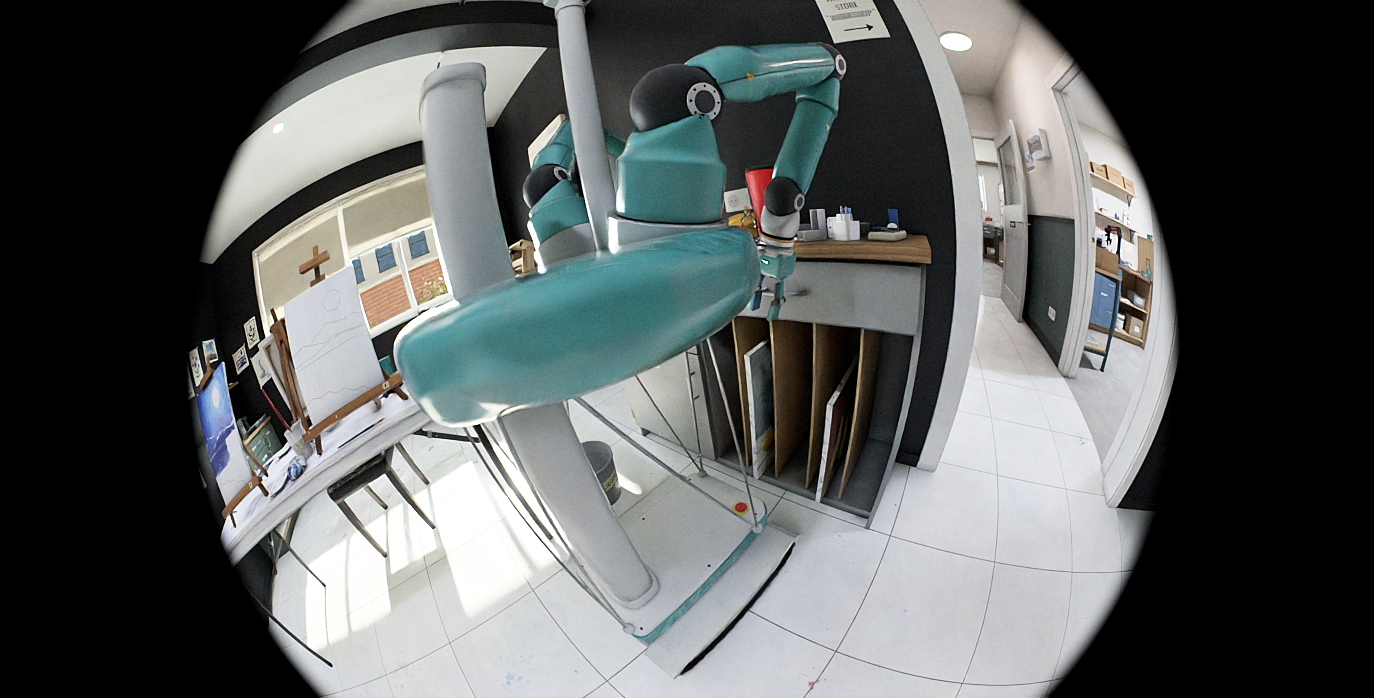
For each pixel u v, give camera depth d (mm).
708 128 260
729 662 537
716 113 258
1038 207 1119
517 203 2359
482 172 257
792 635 573
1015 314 1836
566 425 397
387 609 541
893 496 900
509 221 2641
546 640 616
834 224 599
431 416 221
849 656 458
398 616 535
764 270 545
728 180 1053
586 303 194
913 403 921
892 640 446
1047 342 1240
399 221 1843
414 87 894
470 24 537
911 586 571
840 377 1000
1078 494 378
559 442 386
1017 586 336
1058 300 1035
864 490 873
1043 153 663
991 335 1720
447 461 1566
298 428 363
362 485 755
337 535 816
